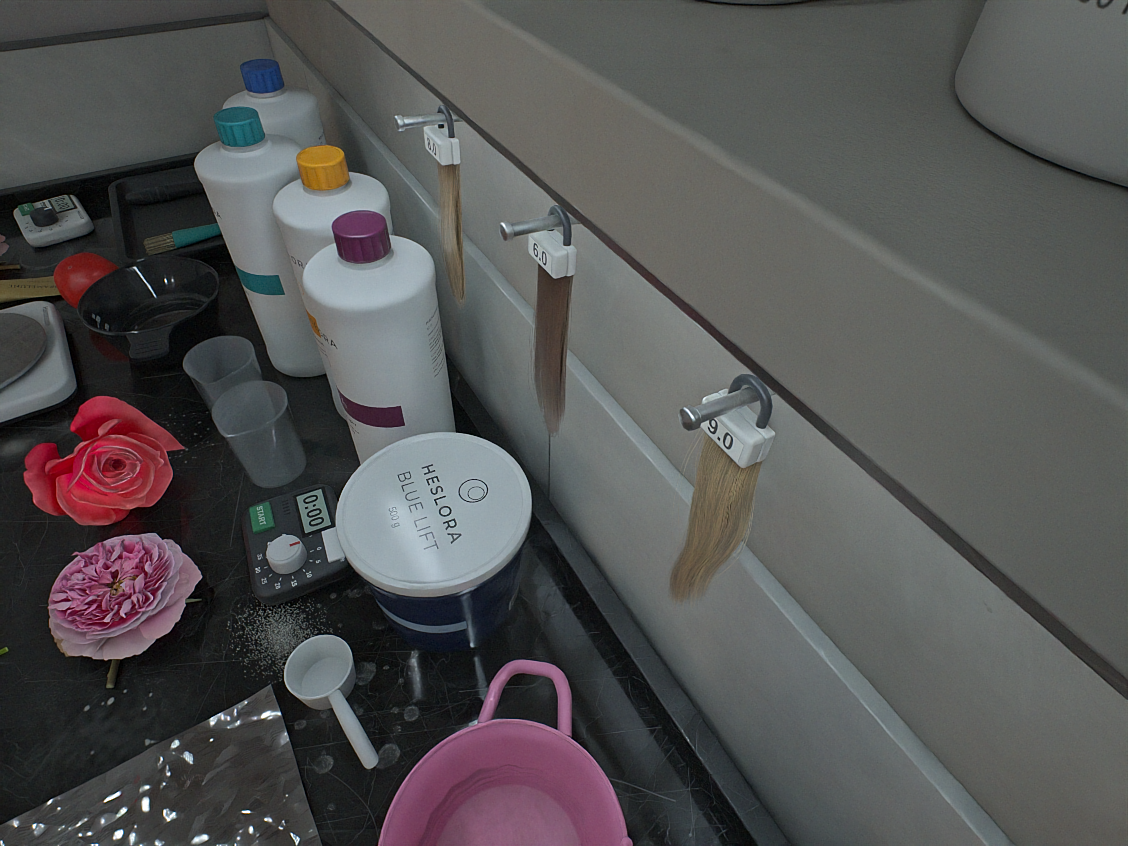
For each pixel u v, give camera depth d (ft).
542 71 0.359
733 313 0.291
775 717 1.125
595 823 1.218
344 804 1.325
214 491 1.858
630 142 0.312
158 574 1.544
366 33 0.684
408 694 1.480
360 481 1.434
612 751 1.407
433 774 1.223
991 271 0.208
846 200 0.238
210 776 1.348
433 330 1.491
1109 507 0.182
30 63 2.624
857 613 0.891
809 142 0.272
